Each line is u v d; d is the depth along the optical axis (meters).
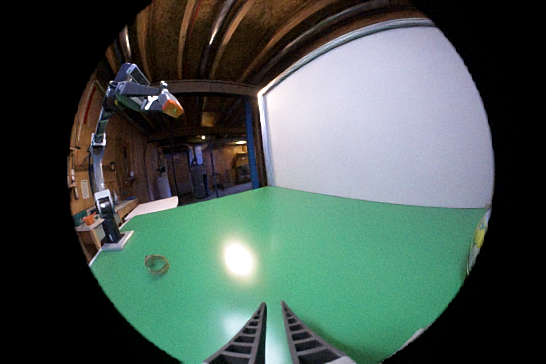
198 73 1.080
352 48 0.305
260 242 0.289
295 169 0.765
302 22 0.648
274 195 0.716
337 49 0.362
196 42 0.640
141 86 0.076
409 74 0.173
